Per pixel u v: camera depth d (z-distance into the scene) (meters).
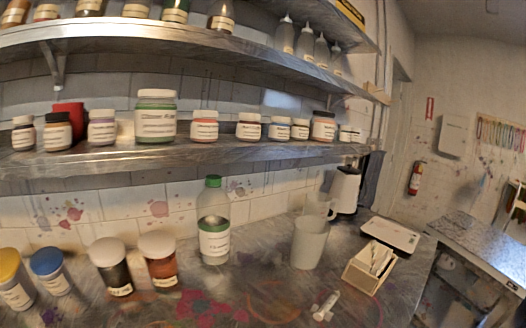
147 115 0.306
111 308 0.246
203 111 0.370
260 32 0.549
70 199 0.325
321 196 1.006
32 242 0.234
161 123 0.324
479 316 0.602
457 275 1.213
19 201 0.208
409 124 2.001
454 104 1.556
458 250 0.694
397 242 0.597
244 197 0.689
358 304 0.363
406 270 0.464
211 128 0.383
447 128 1.584
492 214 1.175
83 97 0.304
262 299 0.385
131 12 0.238
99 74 0.315
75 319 0.169
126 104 0.383
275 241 0.630
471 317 0.645
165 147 0.311
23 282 0.118
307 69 0.449
